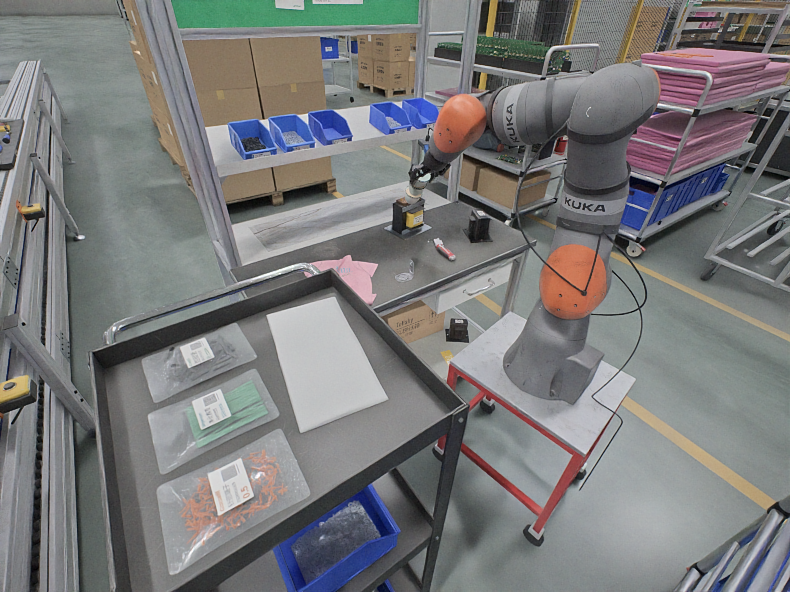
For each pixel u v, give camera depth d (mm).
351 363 698
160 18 948
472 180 3389
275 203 3528
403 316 1829
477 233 1568
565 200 886
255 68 2902
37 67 5255
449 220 1726
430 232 1635
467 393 1894
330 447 572
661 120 2824
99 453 511
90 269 2694
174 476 534
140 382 663
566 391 1122
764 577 811
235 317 785
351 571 792
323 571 796
